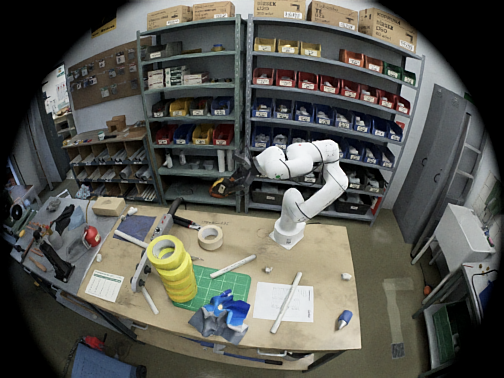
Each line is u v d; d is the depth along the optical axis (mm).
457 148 1304
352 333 765
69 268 879
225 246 1085
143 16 1313
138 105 2088
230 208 2557
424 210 1857
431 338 1194
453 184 1559
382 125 1705
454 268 1249
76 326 1387
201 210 2523
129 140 1950
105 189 2597
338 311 842
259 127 2044
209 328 762
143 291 861
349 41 1399
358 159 1875
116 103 2059
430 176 1745
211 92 1968
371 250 2150
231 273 973
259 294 905
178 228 1159
